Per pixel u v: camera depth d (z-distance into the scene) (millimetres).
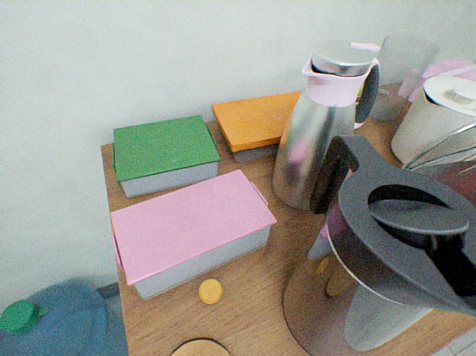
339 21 642
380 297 207
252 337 348
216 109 581
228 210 396
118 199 489
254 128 541
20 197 626
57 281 885
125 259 339
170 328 352
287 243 442
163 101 604
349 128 386
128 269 331
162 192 504
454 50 882
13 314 579
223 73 615
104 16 458
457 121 466
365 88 412
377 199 252
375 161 260
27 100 497
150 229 370
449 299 161
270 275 404
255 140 515
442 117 478
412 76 730
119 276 395
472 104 498
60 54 470
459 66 759
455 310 166
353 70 324
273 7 559
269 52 625
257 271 408
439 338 356
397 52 786
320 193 356
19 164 572
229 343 343
